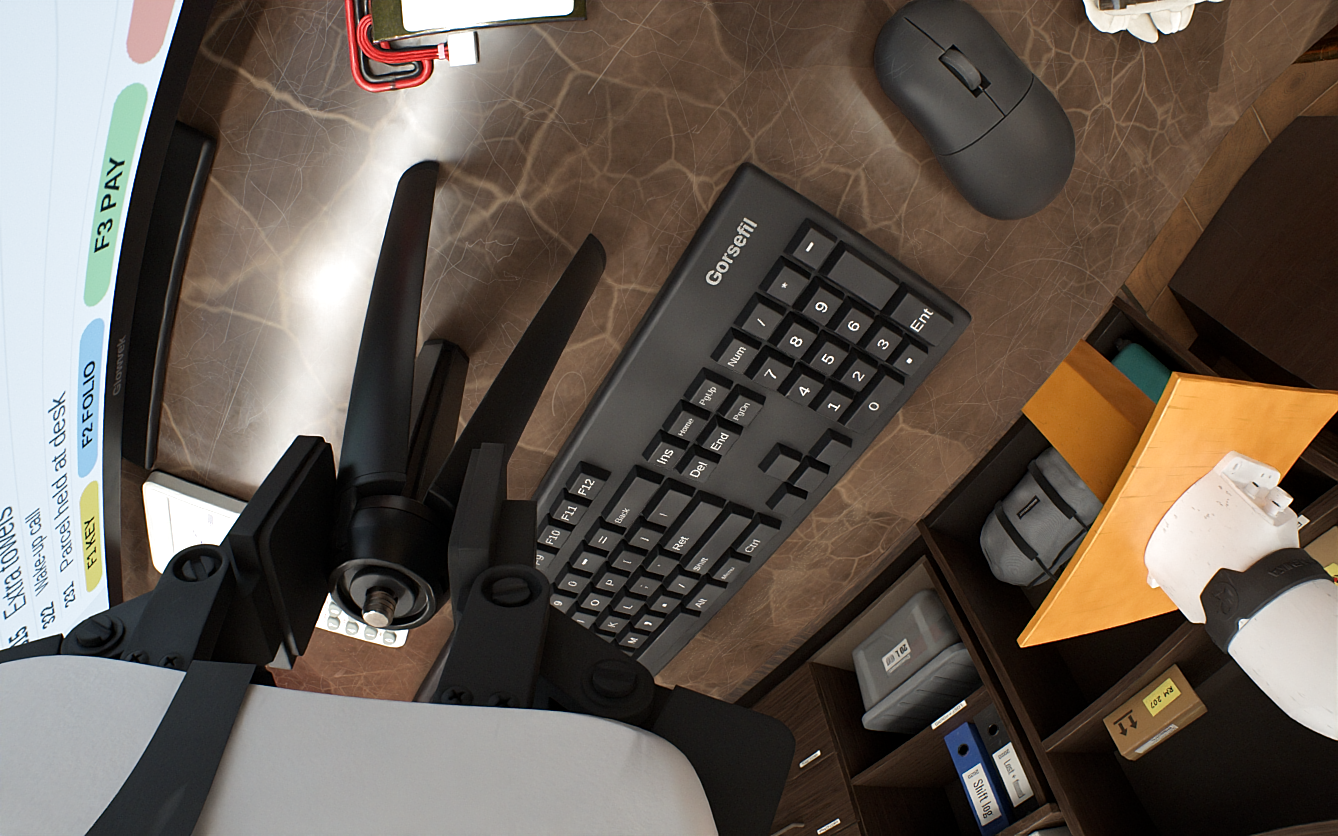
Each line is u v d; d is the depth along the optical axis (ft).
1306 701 1.174
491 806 0.173
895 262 0.886
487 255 0.863
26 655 0.224
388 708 0.207
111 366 0.693
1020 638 1.962
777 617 1.383
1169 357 4.234
